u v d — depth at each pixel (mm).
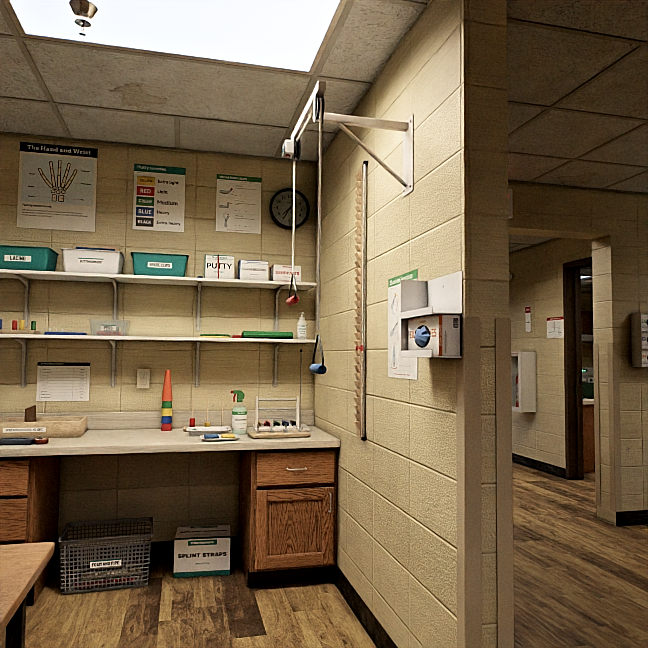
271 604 2750
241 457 3404
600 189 4213
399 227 2247
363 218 2678
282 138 3308
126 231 3401
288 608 2709
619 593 2924
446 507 1792
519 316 6577
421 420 1995
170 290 3444
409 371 2105
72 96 2798
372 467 2490
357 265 2713
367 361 2594
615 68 2474
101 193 3378
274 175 3639
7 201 3252
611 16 2099
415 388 2053
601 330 4300
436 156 1929
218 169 3554
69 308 3301
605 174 3888
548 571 3217
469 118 1747
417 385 2036
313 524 2969
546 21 2135
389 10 2077
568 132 3178
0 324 3034
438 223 1900
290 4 2047
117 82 2650
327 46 2314
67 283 3306
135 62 2468
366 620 2505
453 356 1702
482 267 1730
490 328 1725
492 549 1687
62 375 3270
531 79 2580
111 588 2893
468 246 1723
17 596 1078
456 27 1807
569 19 2120
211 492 3437
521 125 3089
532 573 3185
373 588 2438
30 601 2709
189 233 3490
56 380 3261
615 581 3082
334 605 2747
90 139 3353
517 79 2582
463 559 1669
